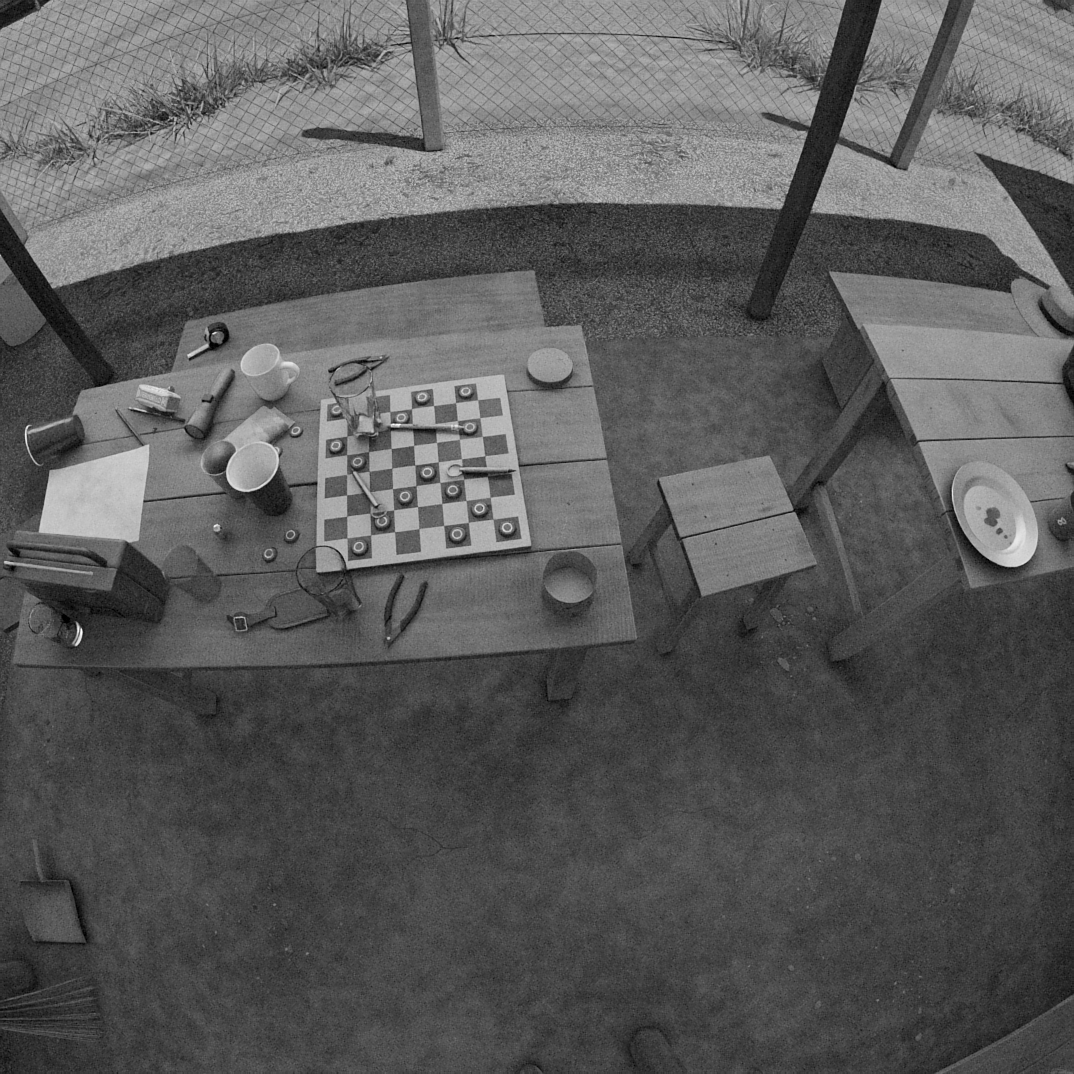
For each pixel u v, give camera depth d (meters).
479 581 0.998
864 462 1.947
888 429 2.010
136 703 1.611
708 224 2.527
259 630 0.963
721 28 3.550
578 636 0.954
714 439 1.991
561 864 1.427
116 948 1.266
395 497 1.056
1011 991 1.106
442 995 1.268
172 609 0.979
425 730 1.593
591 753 1.558
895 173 2.863
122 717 1.590
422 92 2.519
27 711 1.580
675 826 1.461
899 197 2.738
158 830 1.443
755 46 3.447
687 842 1.440
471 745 1.574
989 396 1.170
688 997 1.245
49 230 2.820
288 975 1.278
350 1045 1.192
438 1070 1.166
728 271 2.378
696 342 2.186
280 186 2.757
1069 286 2.501
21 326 2.290
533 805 1.499
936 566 1.138
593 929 1.346
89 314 2.406
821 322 2.253
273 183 2.776
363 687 1.646
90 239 2.707
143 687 1.289
